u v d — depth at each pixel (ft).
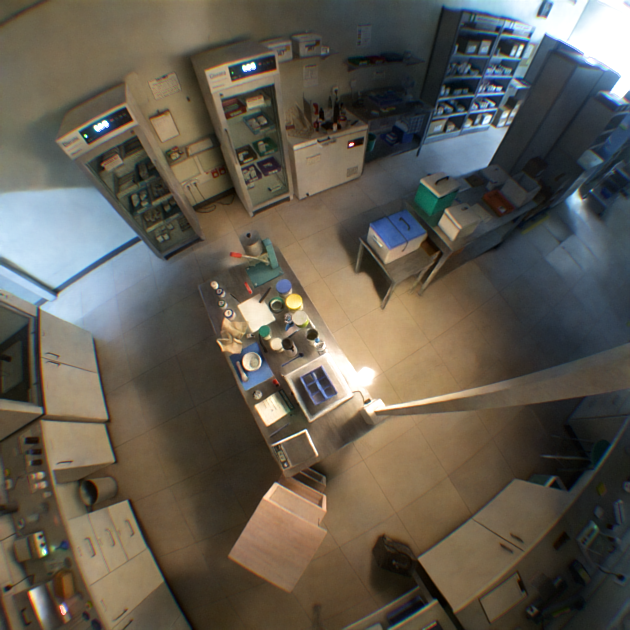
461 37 7.870
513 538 4.176
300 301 5.577
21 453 4.242
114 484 6.405
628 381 0.472
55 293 9.220
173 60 5.446
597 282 9.348
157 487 6.594
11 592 2.447
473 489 6.532
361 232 10.154
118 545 4.705
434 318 8.728
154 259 9.862
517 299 8.996
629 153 10.614
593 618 2.312
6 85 3.301
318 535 3.183
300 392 4.804
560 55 5.007
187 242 9.359
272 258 5.827
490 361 8.092
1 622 1.931
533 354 8.129
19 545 3.113
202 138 8.198
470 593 3.478
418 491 6.622
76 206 7.244
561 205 11.295
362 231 10.174
